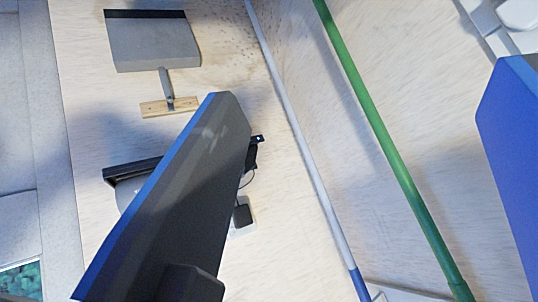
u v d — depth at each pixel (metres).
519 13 0.314
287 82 0.914
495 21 0.362
